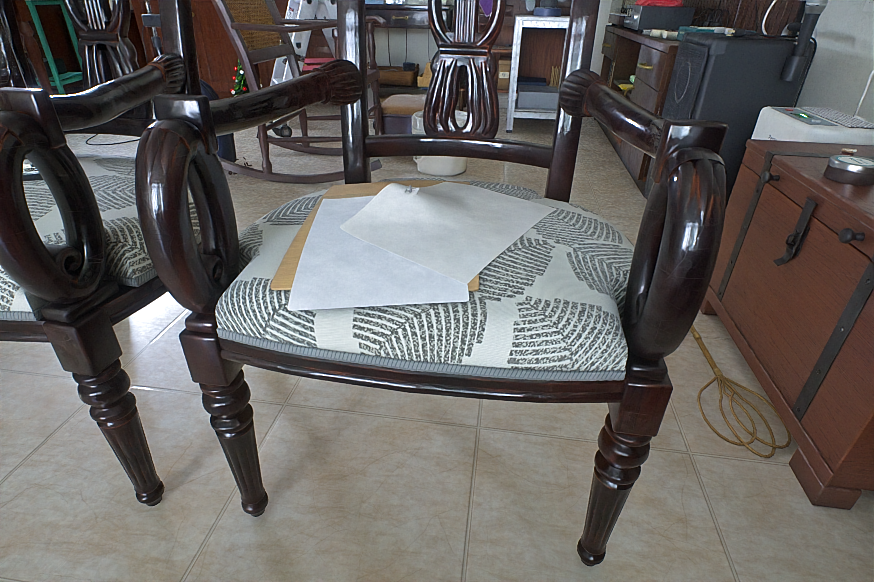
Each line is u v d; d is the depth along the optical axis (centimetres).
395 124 265.5
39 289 60.7
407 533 82.7
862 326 81.3
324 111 377.0
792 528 84.9
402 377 59.2
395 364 57.9
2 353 120.9
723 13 247.2
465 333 55.6
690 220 45.8
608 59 346.0
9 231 55.6
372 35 241.6
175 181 52.5
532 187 235.4
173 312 137.8
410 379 59.2
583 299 58.2
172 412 105.2
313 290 58.4
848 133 128.7
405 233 67.1
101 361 69.0
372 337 57.0
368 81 232.9
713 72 160.9
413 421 104.4
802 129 132.9
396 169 255.3
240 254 69.6
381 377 59.8
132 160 99.9
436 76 90.0
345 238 66.8
